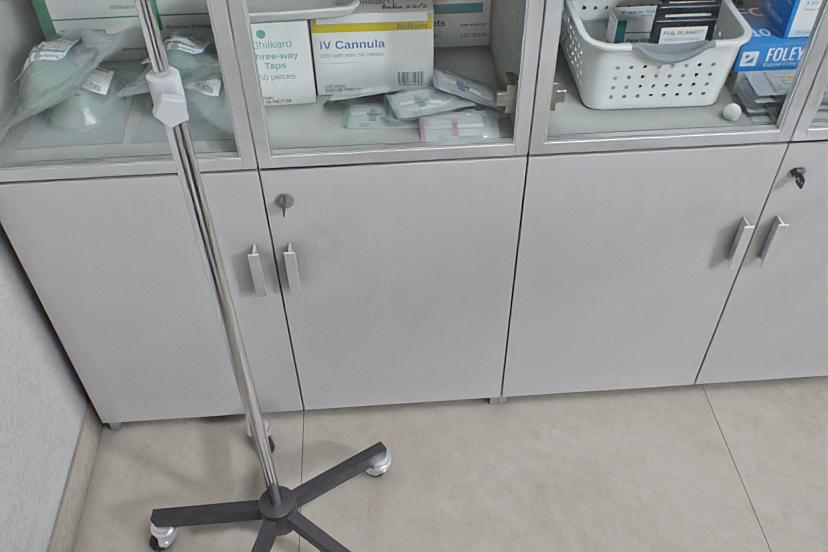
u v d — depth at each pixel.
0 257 1.300
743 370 1.677
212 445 1.668
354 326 1.486
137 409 1.618
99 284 1.361
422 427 1.695
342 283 1.403
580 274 1.431
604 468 1.619
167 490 1.593
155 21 0.762
